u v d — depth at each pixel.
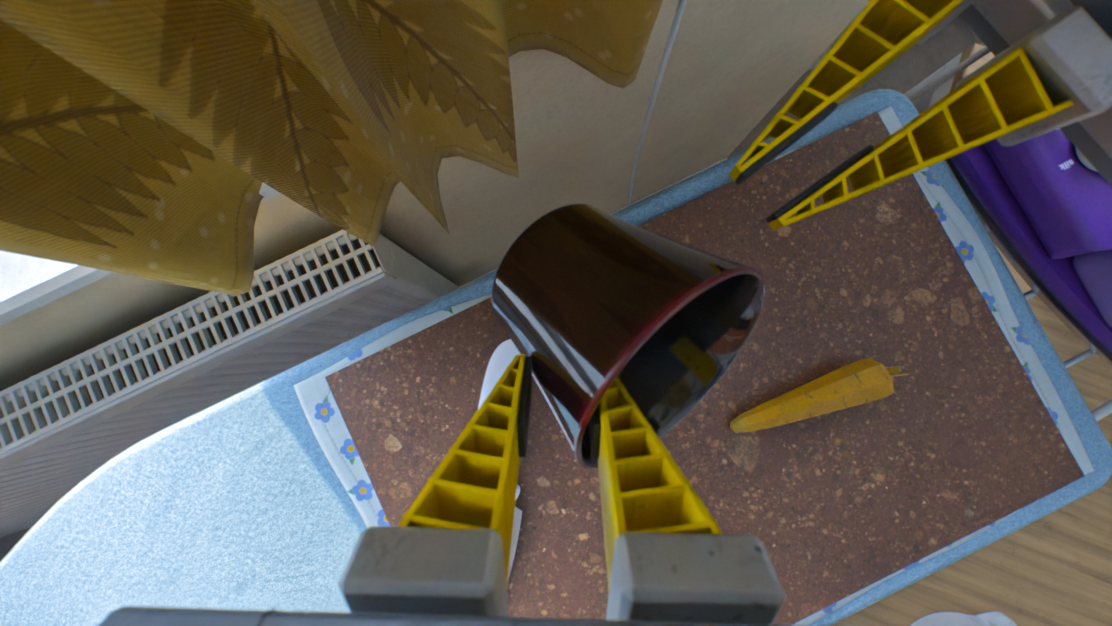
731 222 0.356
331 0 0.175
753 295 0.143
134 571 0.345
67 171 0.217
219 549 0.345
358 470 0.347
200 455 0.351
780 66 0.725
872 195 0.356
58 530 0.348
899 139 0.122
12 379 0.538
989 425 0.341
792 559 0.335
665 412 0.172
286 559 0.344
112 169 0.240
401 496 0.343
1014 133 0.129
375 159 0.312
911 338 0.347
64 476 0.705
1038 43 0.108
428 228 0.689
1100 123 0.119
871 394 0.316
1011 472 0.338
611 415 0.115
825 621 0.336
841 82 0.130
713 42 0.546
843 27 0.692
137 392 0.490
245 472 0.350
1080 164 0.325
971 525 0.336
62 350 0.527
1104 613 0.482
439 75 0.249
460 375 0.349
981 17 0.133
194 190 0.295
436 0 0.192
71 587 0.344
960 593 0.485
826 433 0.342
